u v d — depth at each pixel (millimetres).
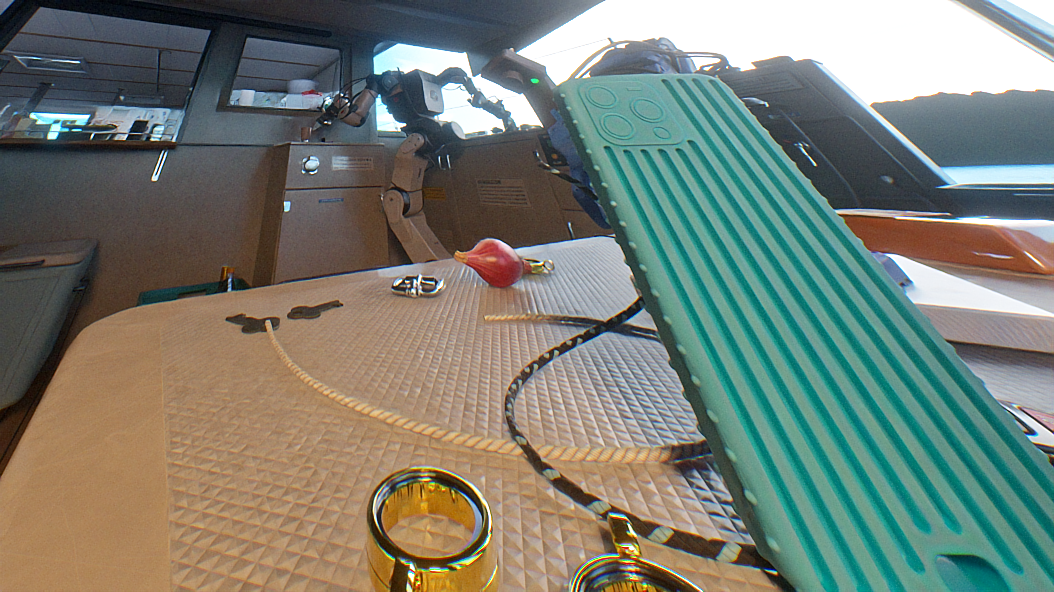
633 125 125
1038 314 155
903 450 75
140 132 1590
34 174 1488
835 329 87
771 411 79
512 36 2855
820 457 75
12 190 1429
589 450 102
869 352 84
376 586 70
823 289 93
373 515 79
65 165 1550
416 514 86
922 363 83
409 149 1614
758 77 1410
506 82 250
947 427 76
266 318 207
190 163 1759
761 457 76
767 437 76
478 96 2009
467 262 260
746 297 94
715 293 93
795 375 84
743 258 98
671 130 123
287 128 2090
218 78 2109
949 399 80
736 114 129
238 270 1569
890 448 75
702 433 83
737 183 113
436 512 86
